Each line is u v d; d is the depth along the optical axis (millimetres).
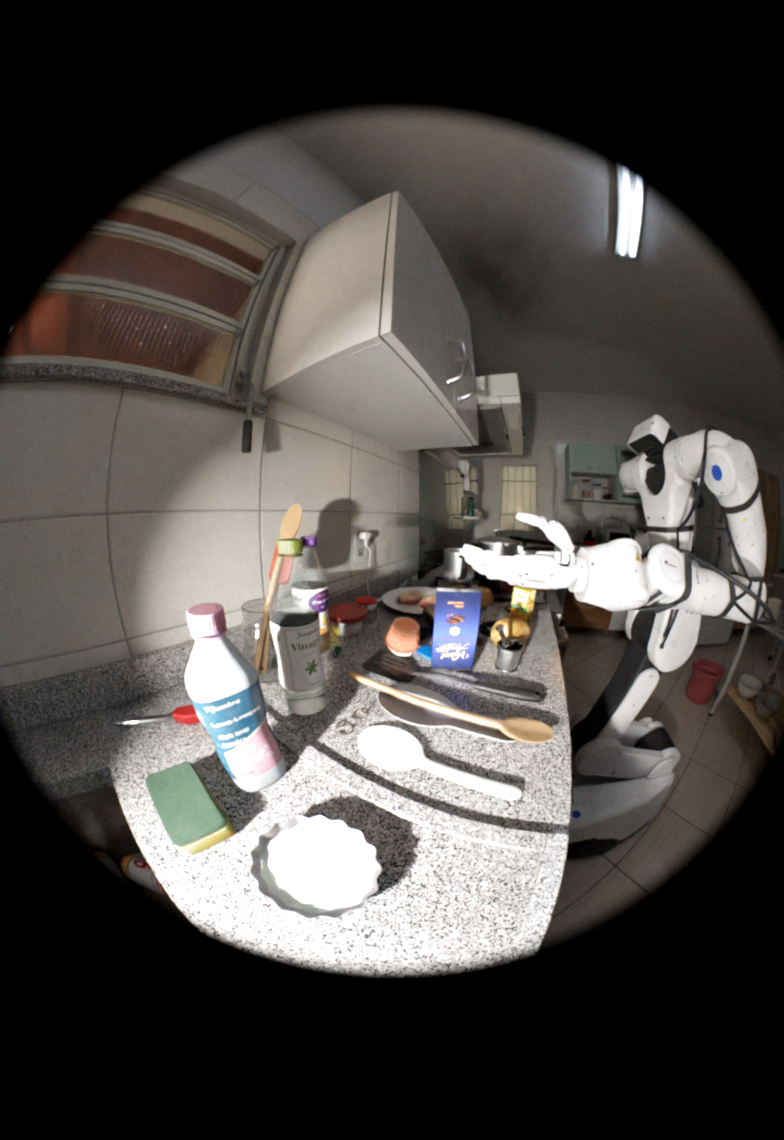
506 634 465
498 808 146
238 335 358
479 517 1709
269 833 97
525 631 479
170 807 74
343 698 344
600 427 2150
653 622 394
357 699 344
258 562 469
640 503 1797
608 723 416
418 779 199
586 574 282
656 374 1267
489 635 559
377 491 846
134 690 207
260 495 462
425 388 433
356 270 282
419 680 400
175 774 113
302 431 537
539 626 594
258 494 457
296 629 277
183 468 313
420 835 125
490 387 777
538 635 544
